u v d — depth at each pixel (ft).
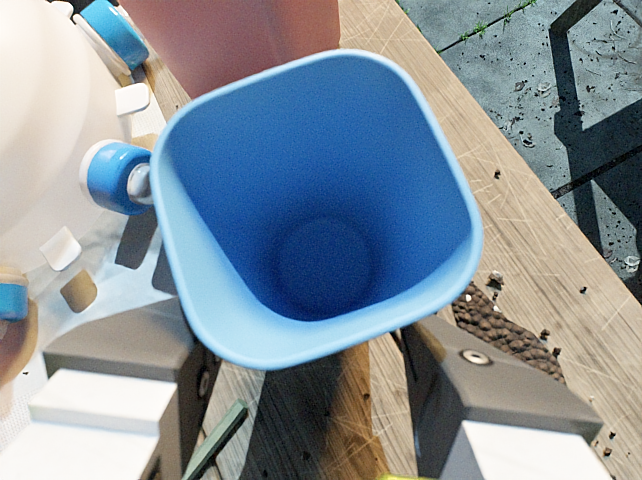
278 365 0.221
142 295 0.685
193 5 0.466
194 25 0.503
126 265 0.705
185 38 0.538
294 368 0.617
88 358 0.217
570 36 3.548
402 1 3.933
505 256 0.613
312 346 0.235
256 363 0.222
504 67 3.566
